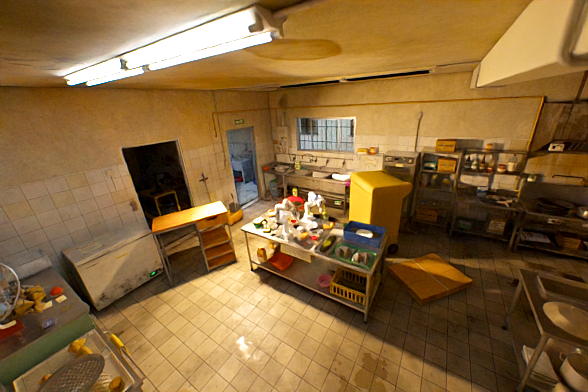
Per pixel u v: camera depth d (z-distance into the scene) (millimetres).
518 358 2091
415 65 2673
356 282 3038
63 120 2924
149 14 856
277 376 2231
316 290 2979
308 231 3198
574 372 1815
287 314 2882
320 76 3266
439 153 3995
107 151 3354
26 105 2651
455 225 4268
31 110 2688
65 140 2966
